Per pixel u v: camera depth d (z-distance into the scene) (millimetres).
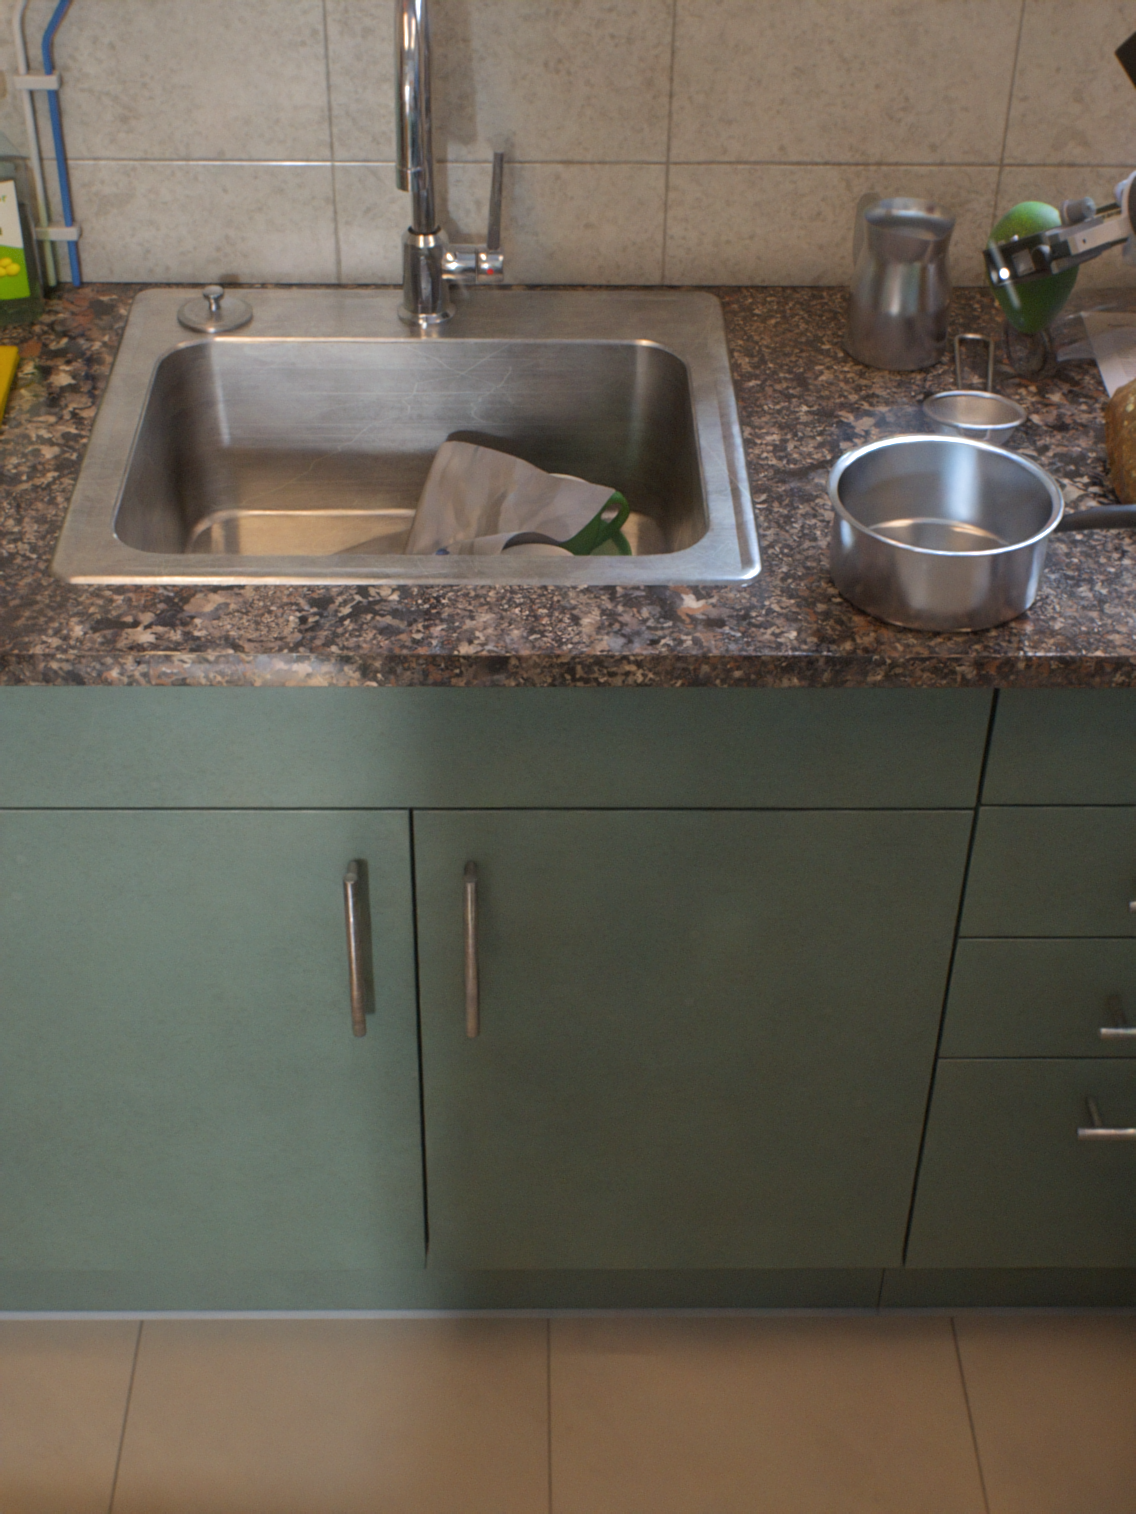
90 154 1963
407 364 1966
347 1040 1866
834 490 1619
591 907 1779
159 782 1694
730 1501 2033
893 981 1834
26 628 1593
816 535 1708
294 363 1964
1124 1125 1945
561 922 1788
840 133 1961
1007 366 1933
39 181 1962
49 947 1796
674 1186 1985
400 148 1690
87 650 1573
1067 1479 2057
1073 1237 2036
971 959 1820
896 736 1677
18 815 1711
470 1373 2142
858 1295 2184
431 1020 1853
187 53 1909
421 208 1919
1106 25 1906
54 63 1912
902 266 1869
